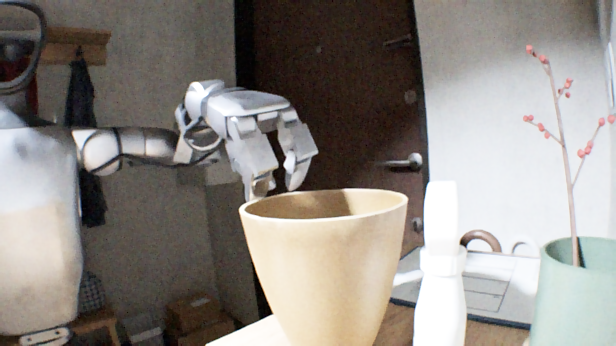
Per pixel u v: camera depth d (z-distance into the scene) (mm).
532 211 643
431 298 218
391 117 991
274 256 226
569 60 547
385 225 225
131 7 1421
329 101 1166
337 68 1122
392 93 978
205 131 415
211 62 1598
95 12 1283
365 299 231
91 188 1181
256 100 314
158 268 1567
